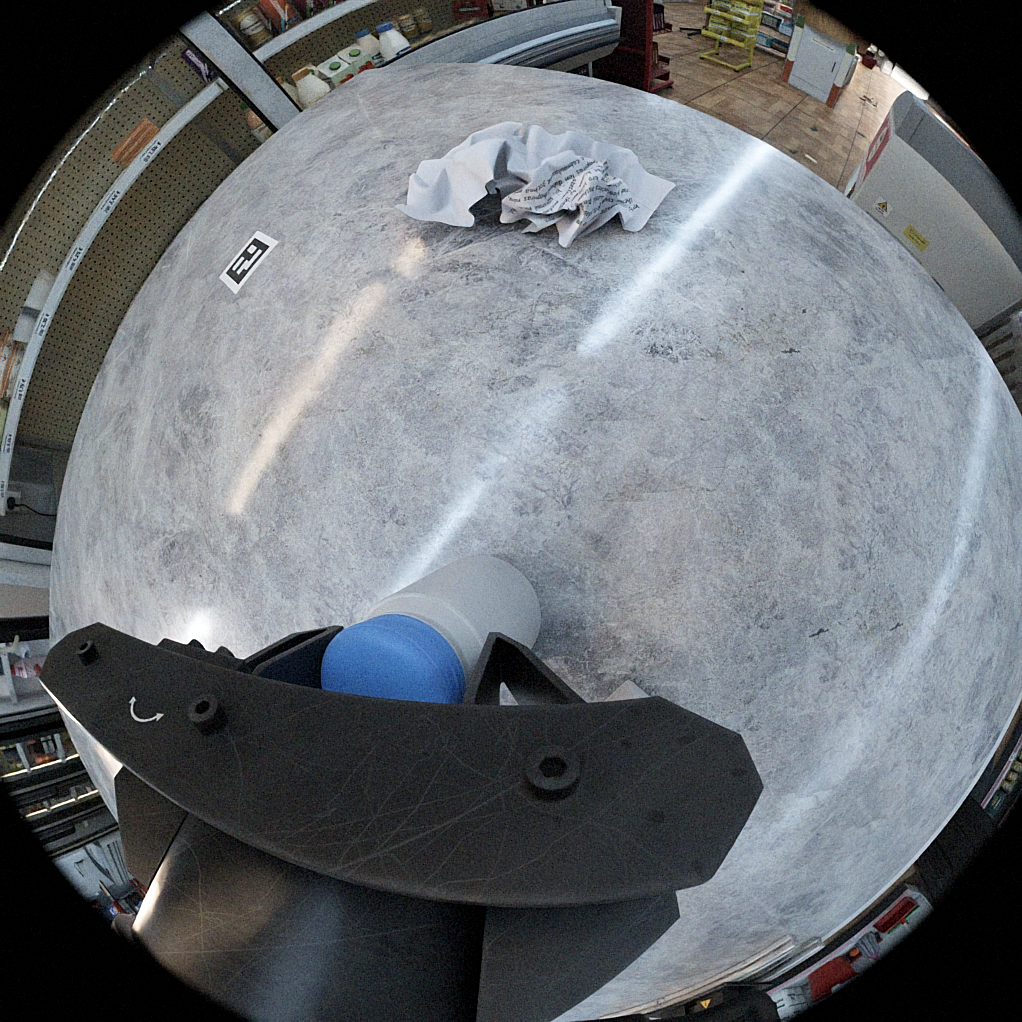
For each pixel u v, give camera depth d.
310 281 0.229
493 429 0.194
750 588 0.166
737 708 0.161
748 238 0.178
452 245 0.210
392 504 0.200
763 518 0.168
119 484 0.265
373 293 0.216
